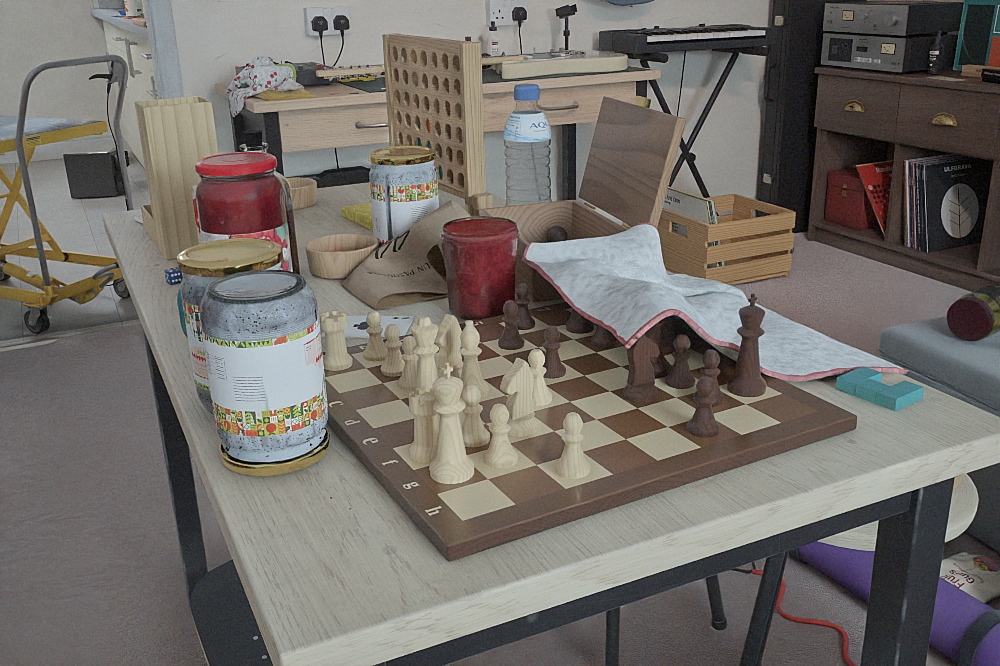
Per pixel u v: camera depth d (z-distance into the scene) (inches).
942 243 139.53
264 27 122.75
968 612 61.88
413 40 54.88
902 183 141.20
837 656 64.50
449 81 51.99
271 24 123.00
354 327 40.34
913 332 80.86
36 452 95.17
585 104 120.25
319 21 122.95
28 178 118.32
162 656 66.27
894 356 81.43
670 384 32.81
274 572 24.21
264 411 27.92
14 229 179.77
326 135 107.45
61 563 77.13
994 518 74.10
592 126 147.65
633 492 26.75
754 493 27.18
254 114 109.34
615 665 61.71
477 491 26.66
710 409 29.35
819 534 30.23
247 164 39.63
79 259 142.17
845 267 144.72
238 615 64.34
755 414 30.72
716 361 31.02
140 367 115.11
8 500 86.64
